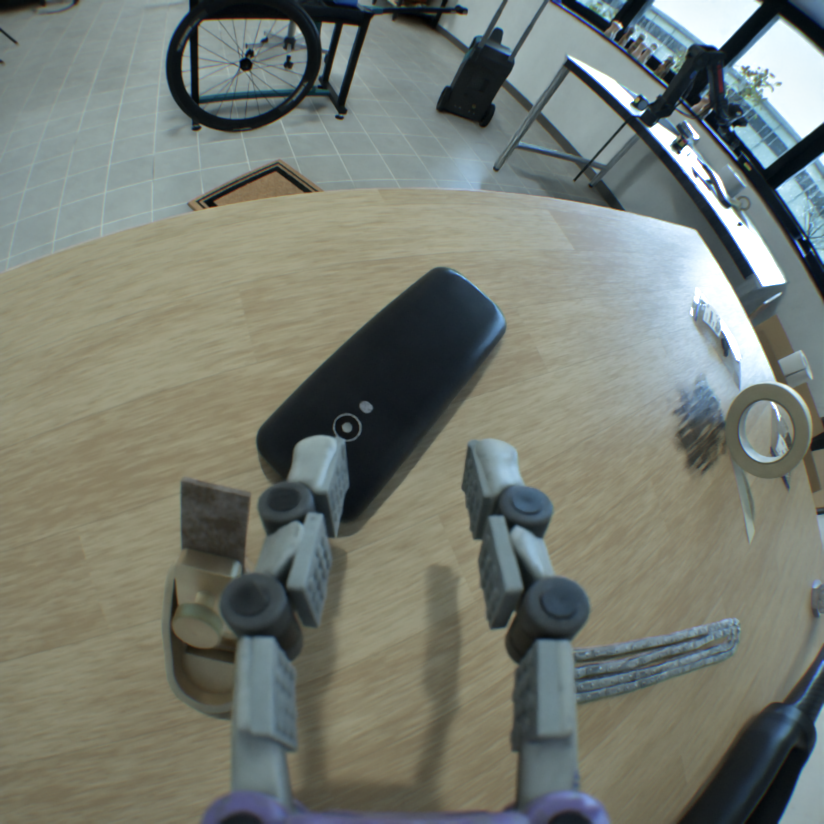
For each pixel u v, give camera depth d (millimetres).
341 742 110
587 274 249
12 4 1029
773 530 268
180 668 95
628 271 277
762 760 133
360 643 127
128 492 114
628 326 248
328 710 114
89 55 1147
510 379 189
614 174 2056
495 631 146
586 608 58
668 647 174
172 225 151
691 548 207
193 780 84
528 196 258
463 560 152
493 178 1751
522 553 70
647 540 192
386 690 124
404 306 160
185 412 131
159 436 124
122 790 71
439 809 108
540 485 176
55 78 1020
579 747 138
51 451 104
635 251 298
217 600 91
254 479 134
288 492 81
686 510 214
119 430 119
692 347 284
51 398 109
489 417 178
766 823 112
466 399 176
